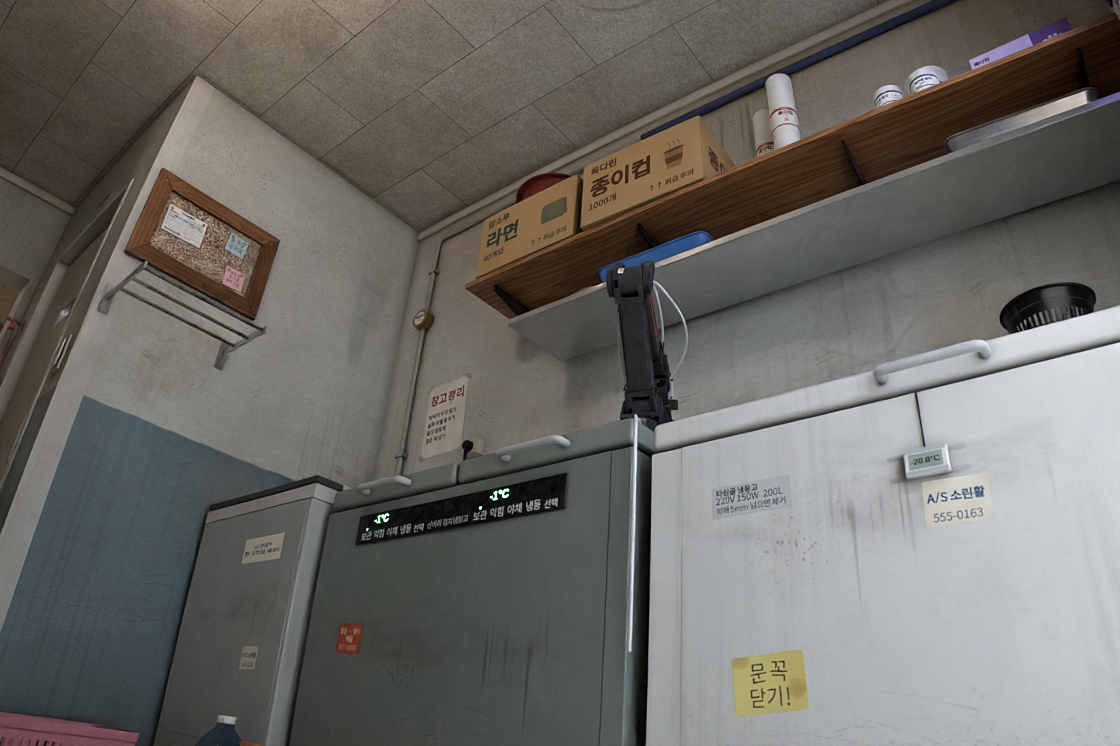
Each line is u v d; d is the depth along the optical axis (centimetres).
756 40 235.8
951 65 194.3
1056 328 93.3
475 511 148.6
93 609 189.6
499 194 308.1
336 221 299.2
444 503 155.5
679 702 105.5
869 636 92.9
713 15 228.7
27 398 241.4
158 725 189.5
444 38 242.7
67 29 239.4
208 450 230.8
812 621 98.6
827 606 98.2
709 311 209.7
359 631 156.4
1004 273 162.2
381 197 317.4
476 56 249.0
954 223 168.7
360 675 150.6
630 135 271.8
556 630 124.7
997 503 89.6
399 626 149.3
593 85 258.0
